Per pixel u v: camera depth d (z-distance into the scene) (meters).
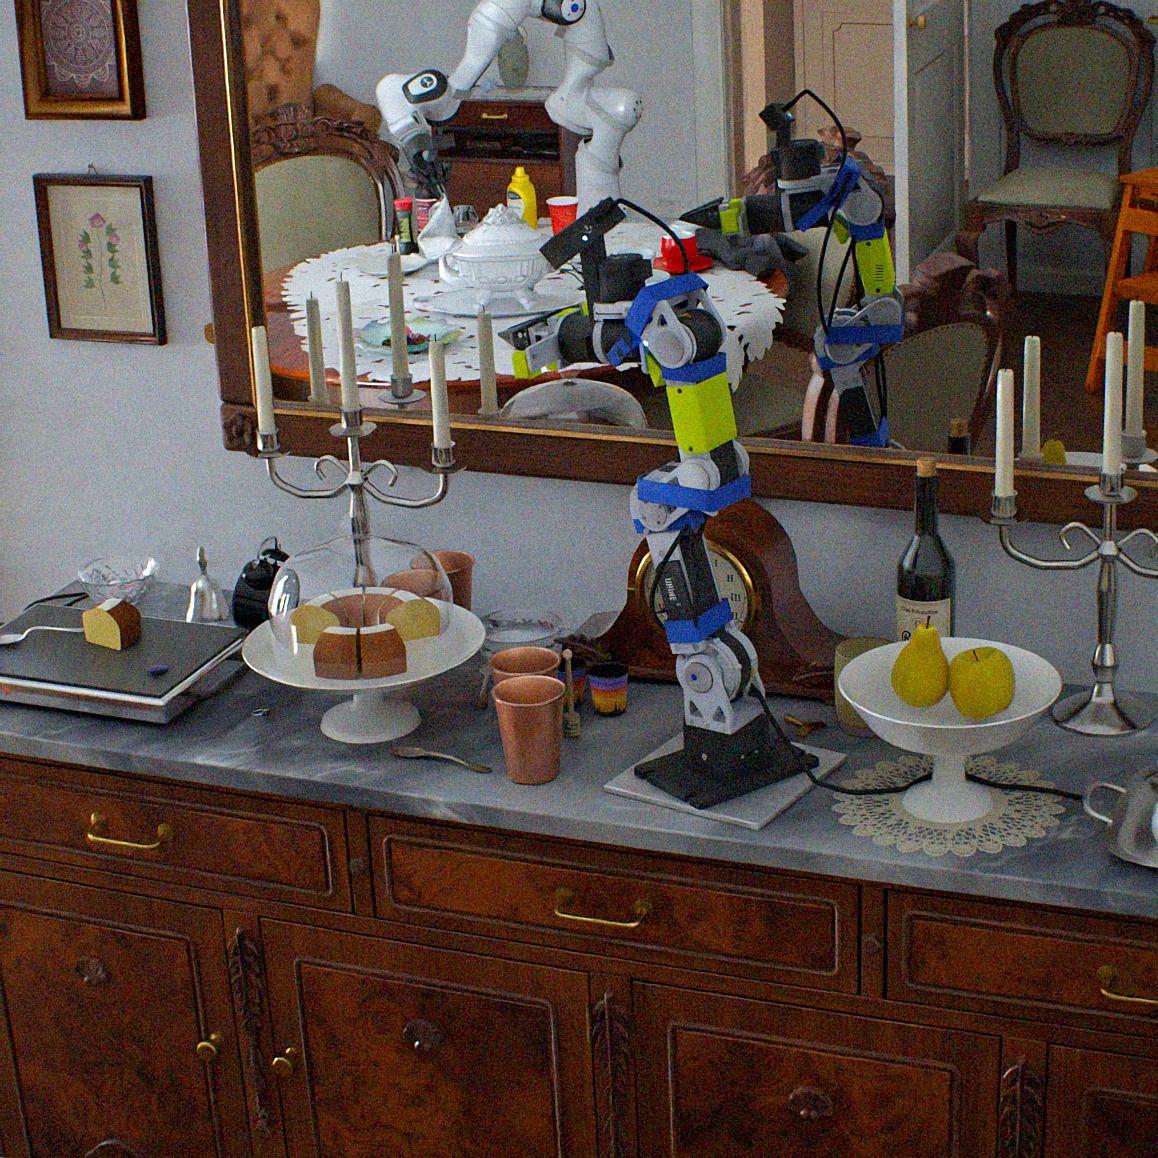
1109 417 2.853
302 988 3.094
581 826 2.812
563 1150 3.028
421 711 3.104
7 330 3.523
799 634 3.084
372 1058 3.087
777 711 3.060
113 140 3.343
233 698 3.165
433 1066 3.055
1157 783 2.805
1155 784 2.802
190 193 3.328
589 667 3.167
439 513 3.361
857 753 2.937
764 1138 2.907
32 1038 3.305
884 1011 2.786
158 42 3.263
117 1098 3.284
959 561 3.103
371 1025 3.068
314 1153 3.190
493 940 2.954
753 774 2.855
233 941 3.099
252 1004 3.126
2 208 3.451
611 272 2.720
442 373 3.167
